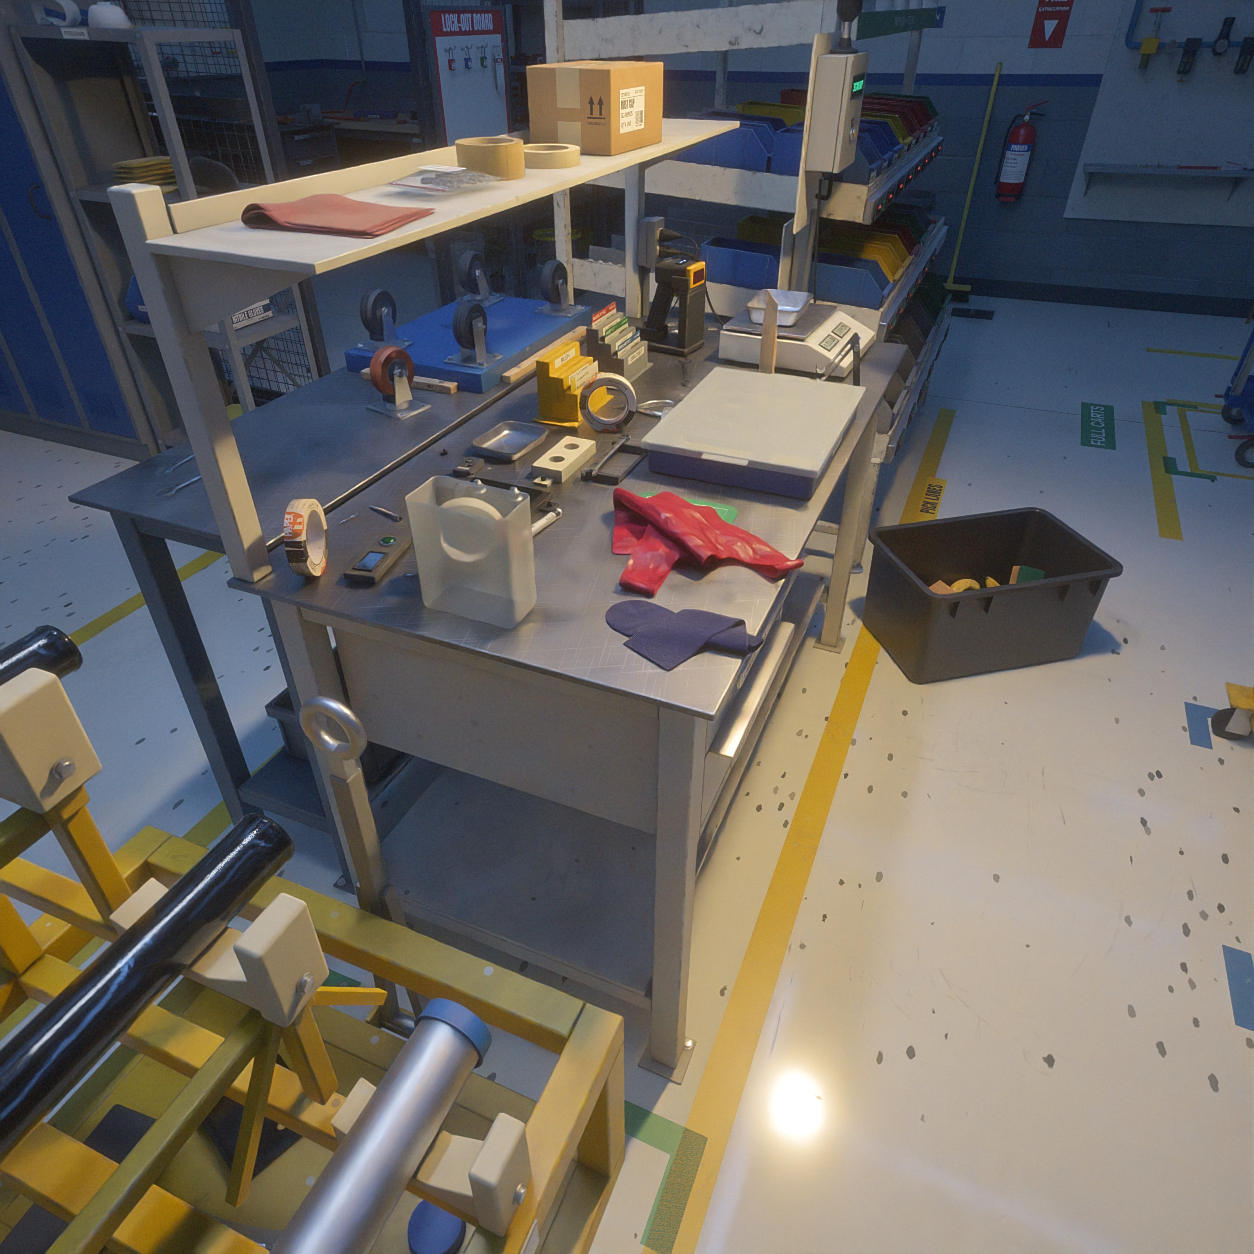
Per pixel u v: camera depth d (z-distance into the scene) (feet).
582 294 19.182
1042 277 18.398
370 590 4.049
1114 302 18.137
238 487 3.873
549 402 5.689
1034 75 16.714
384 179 4.276
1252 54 15.125
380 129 20.250
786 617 7.850
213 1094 2.527
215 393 3.647
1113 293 18.061
